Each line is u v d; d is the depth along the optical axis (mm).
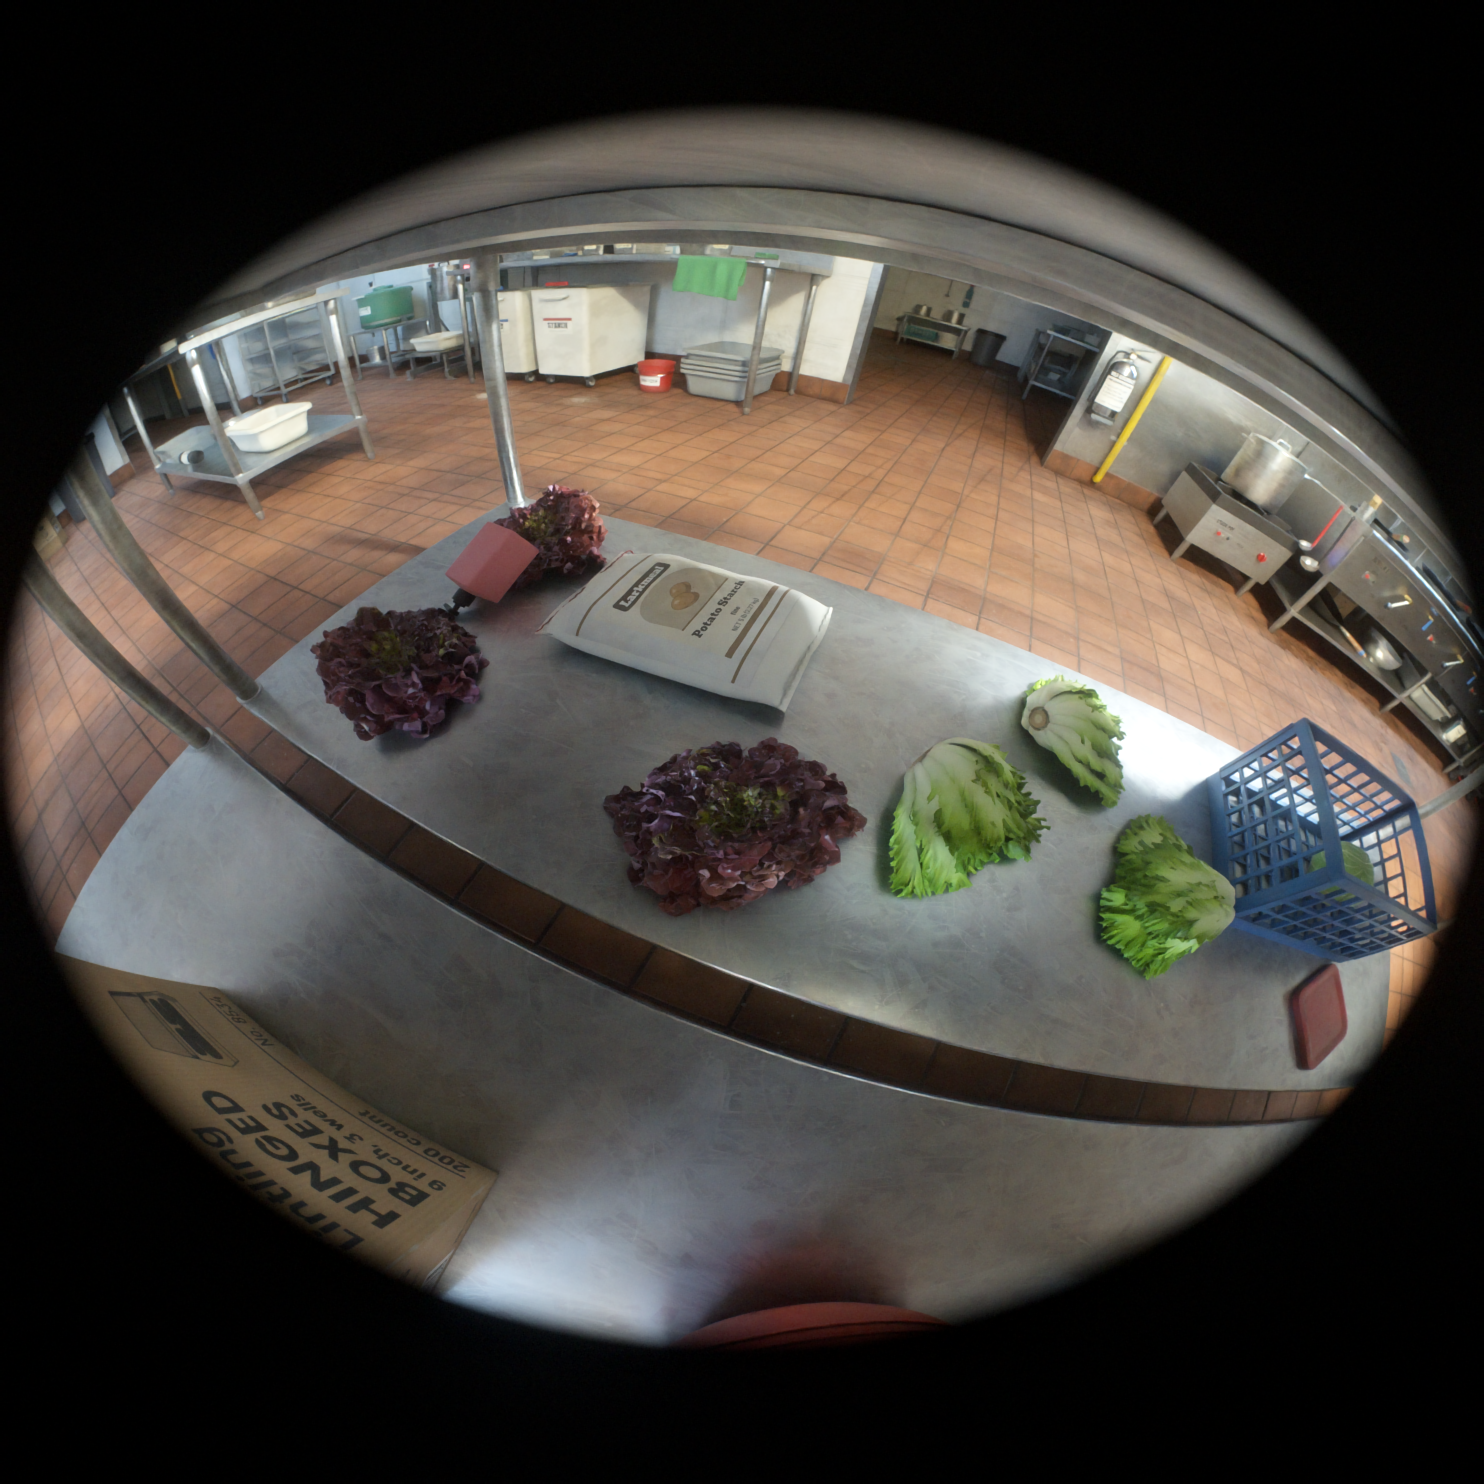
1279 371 134
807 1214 322
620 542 927
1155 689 1239
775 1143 377
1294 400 144
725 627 690
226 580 1120
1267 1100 513
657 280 2078
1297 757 1170
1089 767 683
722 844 502
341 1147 226
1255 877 522
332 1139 231
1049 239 141
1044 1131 382
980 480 1992
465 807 568
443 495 1451
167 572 1133
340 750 587
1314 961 507
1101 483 2247
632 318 2145
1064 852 618
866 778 659
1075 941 538
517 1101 374
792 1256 285
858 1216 321
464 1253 235
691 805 563
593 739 649
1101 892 569
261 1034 334
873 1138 384
